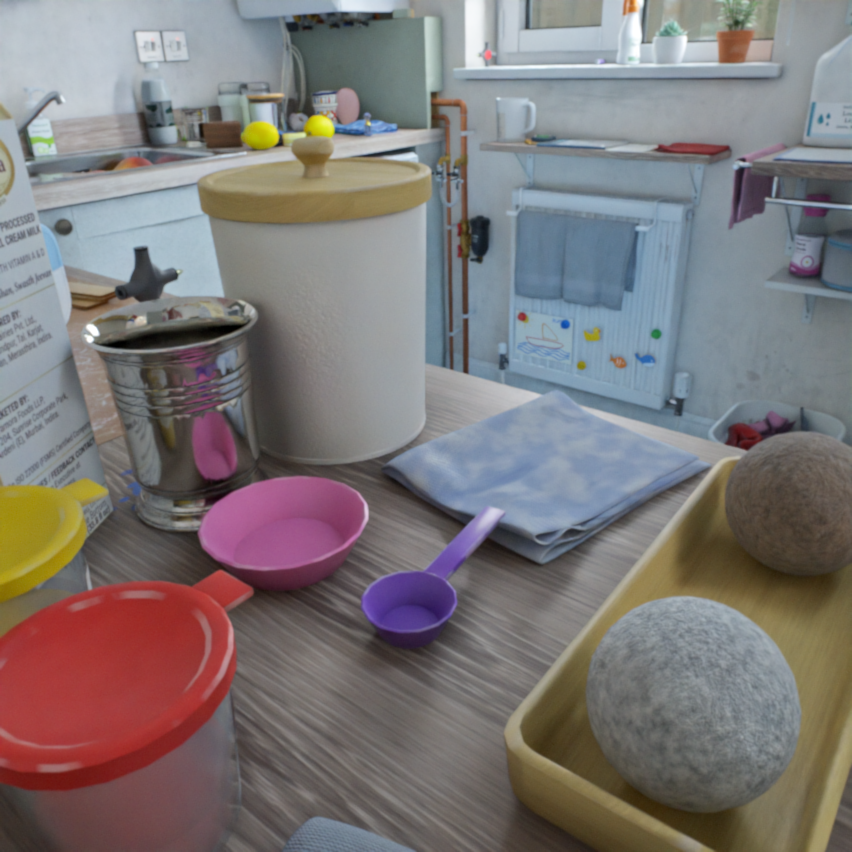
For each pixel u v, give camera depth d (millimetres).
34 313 355
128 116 2253
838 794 221
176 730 200
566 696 275
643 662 226
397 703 296
